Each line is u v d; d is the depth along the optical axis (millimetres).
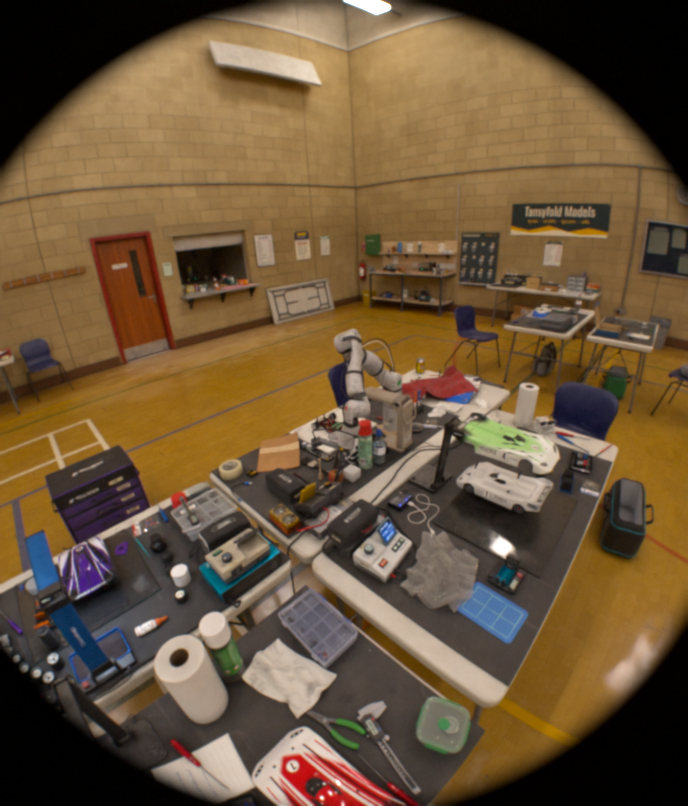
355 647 946
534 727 1226
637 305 5403
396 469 1673
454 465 1666
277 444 1917
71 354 5355
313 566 1213
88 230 5021
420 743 718
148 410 4204
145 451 3365
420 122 6797
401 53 6401
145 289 5981
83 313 5321
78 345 5395
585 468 1560
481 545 1228
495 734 1233
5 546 2251
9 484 2942
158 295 6112
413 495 1499
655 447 2864
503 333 6196
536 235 6161
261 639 979
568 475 1481
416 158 7176
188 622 1030
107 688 831
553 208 5780
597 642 1508
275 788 612
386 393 1768
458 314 4594
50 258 4767
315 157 7491
